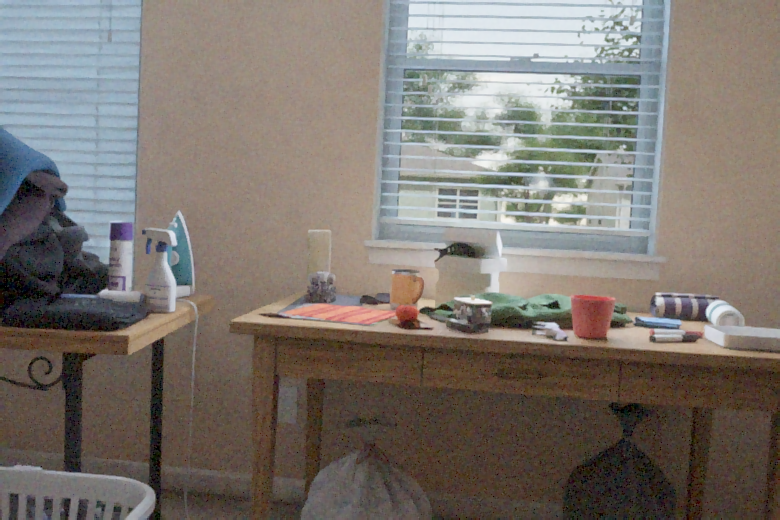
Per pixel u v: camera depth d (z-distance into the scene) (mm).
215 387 2463
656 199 2250
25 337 1535
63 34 2496
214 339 2453
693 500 2166
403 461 2394
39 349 1536
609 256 2237
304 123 2368
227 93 2395
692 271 2239
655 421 2281
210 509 2350
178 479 2488
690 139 2216
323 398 2336
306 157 2374
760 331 1726
